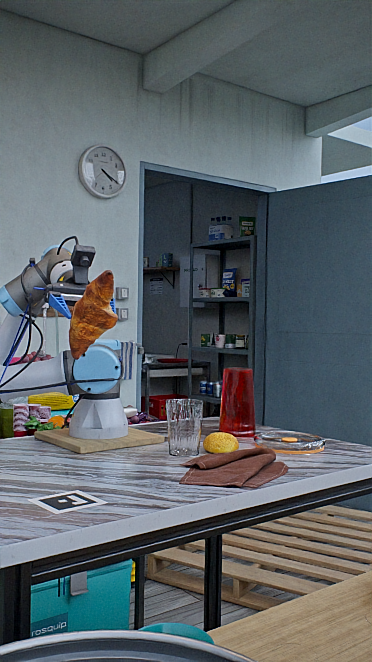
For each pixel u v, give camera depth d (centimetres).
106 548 82.9
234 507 96.1
